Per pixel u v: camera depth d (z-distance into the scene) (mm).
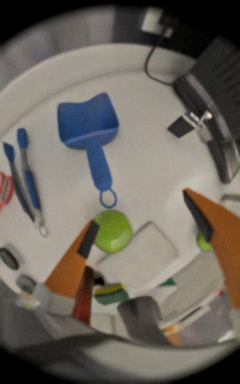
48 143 132
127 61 94
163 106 154
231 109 71
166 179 171
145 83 140
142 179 164
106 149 150
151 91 145
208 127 146
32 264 147
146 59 91
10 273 135
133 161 159
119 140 151
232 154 168
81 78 108
